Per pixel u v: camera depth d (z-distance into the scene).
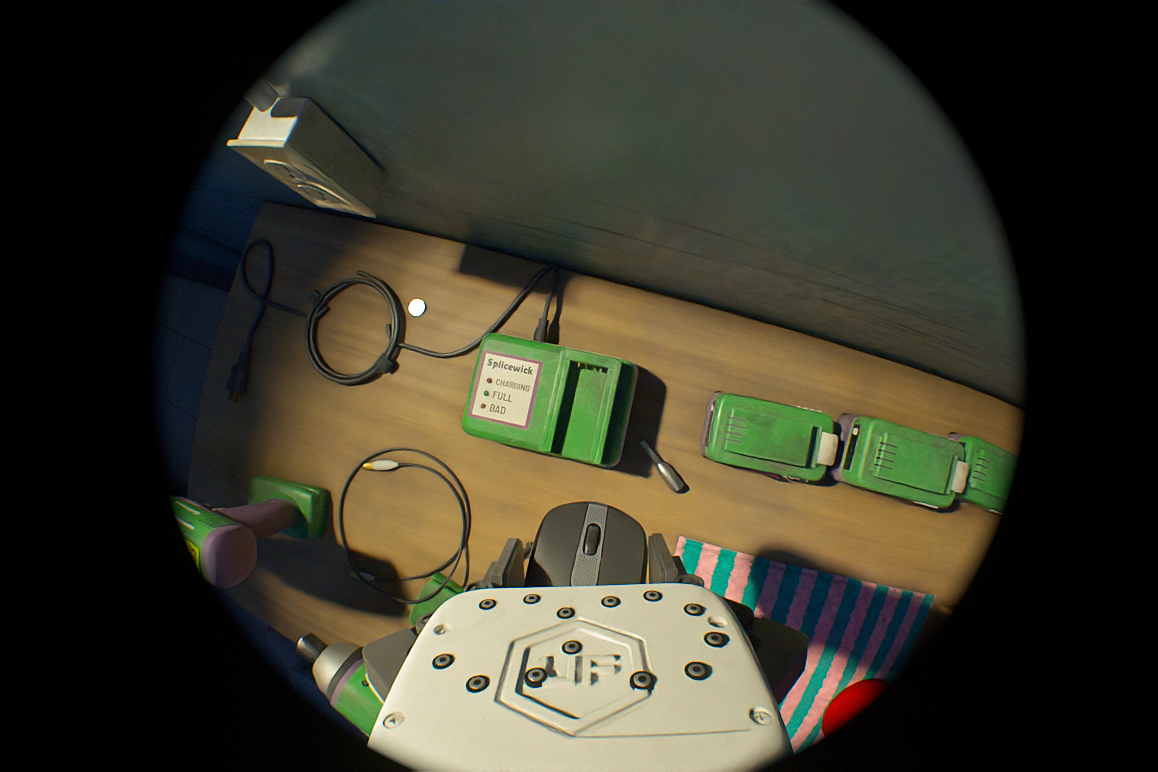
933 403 0.419
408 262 0.477
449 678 0.086
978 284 0.218
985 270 0.200
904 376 0.424
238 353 0.485
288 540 0.456
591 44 0.148
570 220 0.334
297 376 0.475
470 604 0.119
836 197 0.197
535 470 0.444
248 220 0.697
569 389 0.390
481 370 0.401
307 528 0.425
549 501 0.439
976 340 0.298
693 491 0.430
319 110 0.238
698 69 0.146
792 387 0.433
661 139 0.198
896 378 0.425
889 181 0.169
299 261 0.489
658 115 0.181
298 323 0.481
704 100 0.162
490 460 0.448
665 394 0.442
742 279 0.352
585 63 0.160
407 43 0.167
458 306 0.467
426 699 0.079
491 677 0.086
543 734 0.069
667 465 0.423
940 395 0.419
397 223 0.479
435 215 0.414
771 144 0.176
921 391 0.421
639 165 0.227
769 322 0.451
